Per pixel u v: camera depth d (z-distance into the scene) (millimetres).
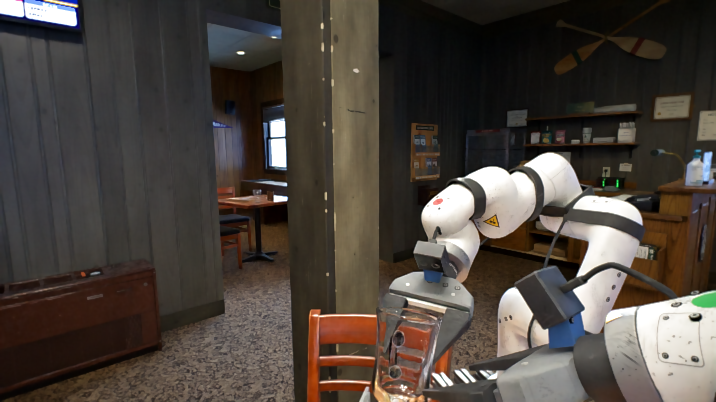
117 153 2505
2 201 2157
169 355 2476
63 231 2355
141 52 2539
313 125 1344
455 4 4471
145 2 2526
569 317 289
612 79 4147
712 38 3525
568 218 642
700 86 3620
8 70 2118
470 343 2596
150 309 2459
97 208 2461
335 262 1396
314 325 1121
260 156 8140
